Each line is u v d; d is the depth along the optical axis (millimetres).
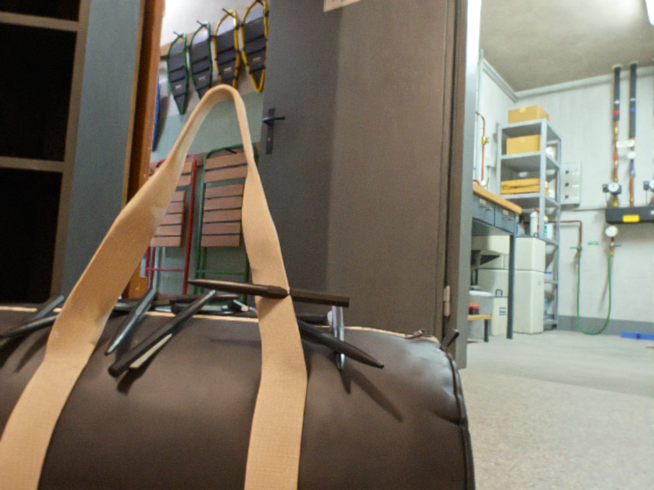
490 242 3446
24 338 426
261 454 350
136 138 1002
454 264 1812
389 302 1867
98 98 713
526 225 4747
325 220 2075
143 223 437
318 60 2184
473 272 3954
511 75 4567
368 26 2048
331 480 340
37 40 684
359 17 2079
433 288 1772
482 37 3922
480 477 758
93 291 417
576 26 3684
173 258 2928
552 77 4558
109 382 386
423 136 1855
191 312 453
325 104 2137
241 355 409
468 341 2892
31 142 801
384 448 347
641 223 4157
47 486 354
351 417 361
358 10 2086
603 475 798
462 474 343
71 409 373
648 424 1155
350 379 383
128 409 372
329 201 2073
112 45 759
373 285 1913
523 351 2537
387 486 337
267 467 346
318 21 2206
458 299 1795
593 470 819
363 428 356
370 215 1952
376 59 2009
